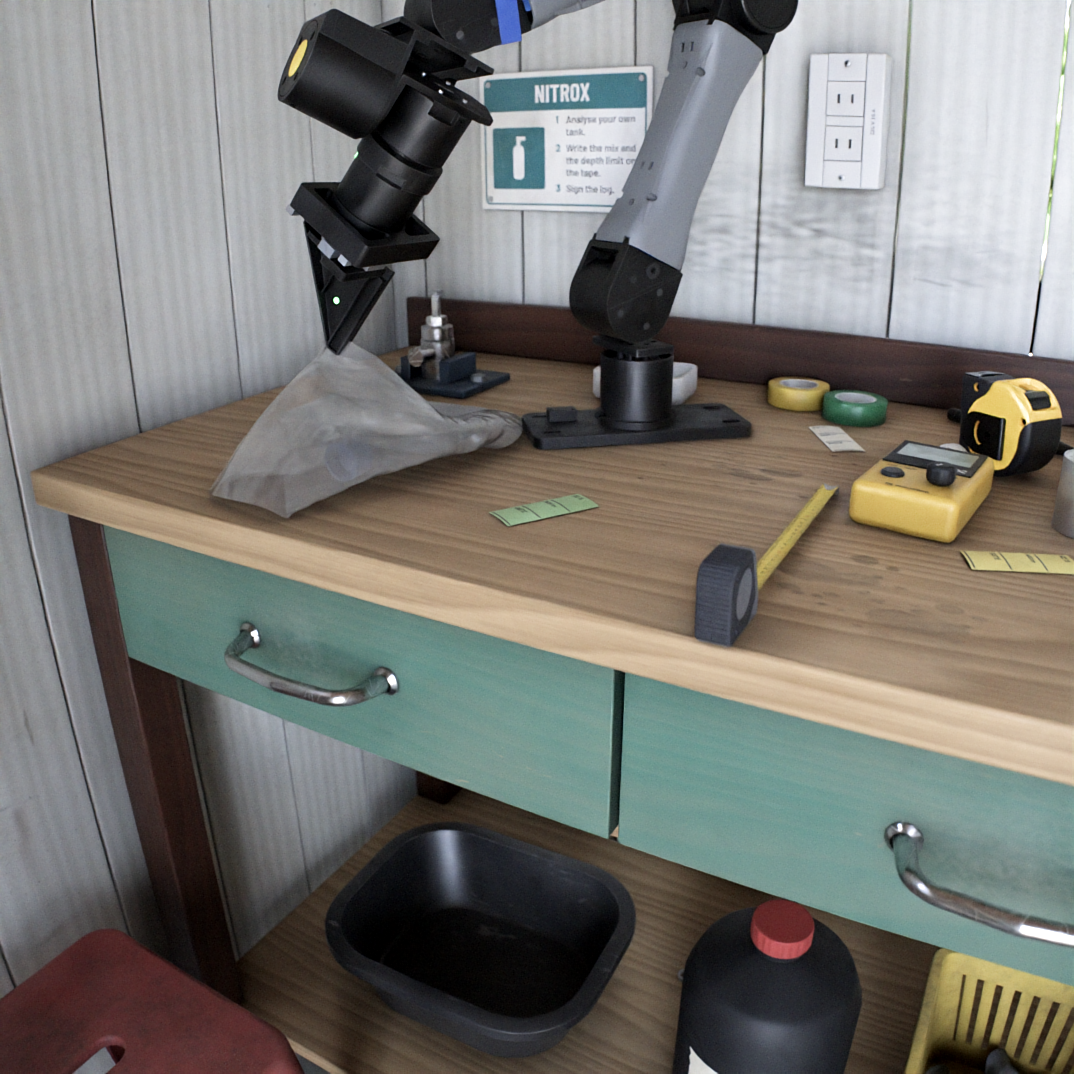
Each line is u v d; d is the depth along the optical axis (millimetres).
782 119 874
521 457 744
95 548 766
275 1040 702
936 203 828
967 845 452
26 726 808
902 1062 904
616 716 548
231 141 900
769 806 507
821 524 606
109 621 791
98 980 751
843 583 524
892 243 861
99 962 770
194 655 739
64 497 722
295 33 942
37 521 788
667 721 524
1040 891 438
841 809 484
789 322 938
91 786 883
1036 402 652
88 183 770
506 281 1090
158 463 749
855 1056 917
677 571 543
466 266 1111
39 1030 698
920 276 858
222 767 1045
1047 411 650
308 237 683
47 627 815
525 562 559
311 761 1188
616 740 555
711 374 978
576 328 1041
